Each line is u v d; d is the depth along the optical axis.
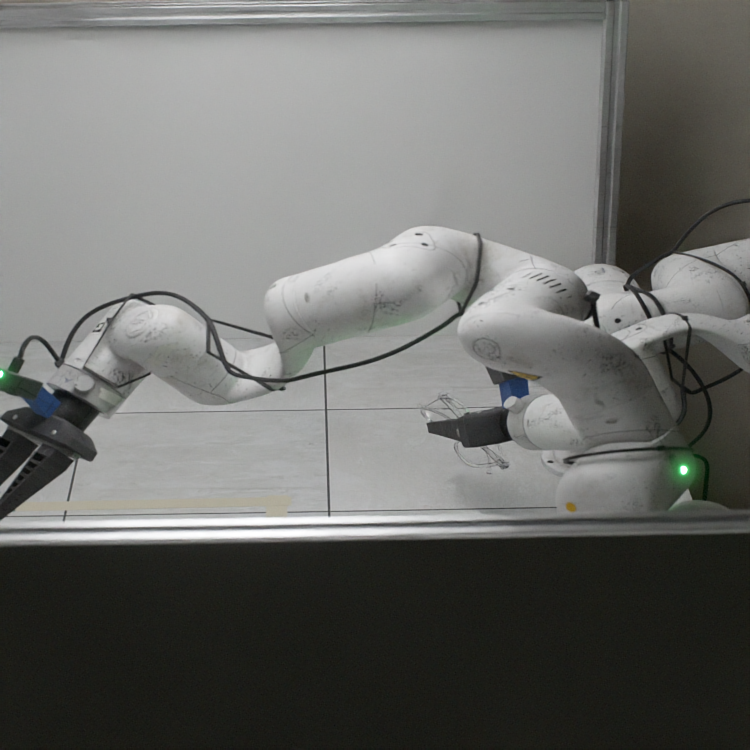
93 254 2.978
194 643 1.432
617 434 1.898
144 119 2.871
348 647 1.438
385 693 1.461
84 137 2.882
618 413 1.891
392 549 1.395
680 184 3.249
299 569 1.402
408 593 1.415
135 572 1.399
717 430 3.489
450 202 2.952
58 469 2.089
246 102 2.862
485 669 1.452
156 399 2.862
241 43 2.816
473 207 2.957
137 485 2.623
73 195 2.928
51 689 1.450
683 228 3.289
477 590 1.416
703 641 1.445
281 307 1.978
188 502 2.579
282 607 1.418
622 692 1.467
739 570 1.414
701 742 1.494
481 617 1.428
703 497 2.713
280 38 2.814
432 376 2.929
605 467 1.854
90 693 1.453
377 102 2.868
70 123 2.870
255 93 2.856
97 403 2.102
